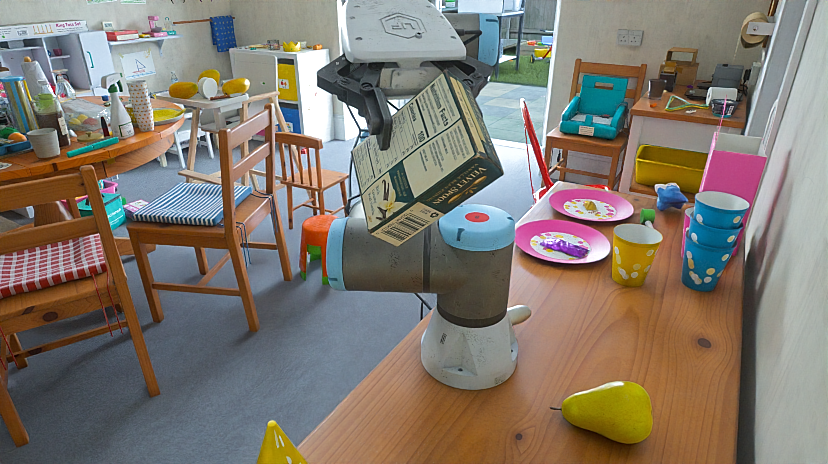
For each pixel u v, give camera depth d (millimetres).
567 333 736
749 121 1933
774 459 484
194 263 2605
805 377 458
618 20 3104
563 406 580
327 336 2076
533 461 540
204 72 2648
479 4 6894
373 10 451
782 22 1751
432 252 582
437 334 642
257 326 2102
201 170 3865
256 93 2944
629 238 871
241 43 4778
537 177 3722
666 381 647
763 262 861
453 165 352
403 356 692
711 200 824
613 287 845
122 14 3865
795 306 565
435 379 652
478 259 573
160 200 2099
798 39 1044
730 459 540
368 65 422
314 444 561
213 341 2045
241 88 2601
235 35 4777
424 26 444
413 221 390
